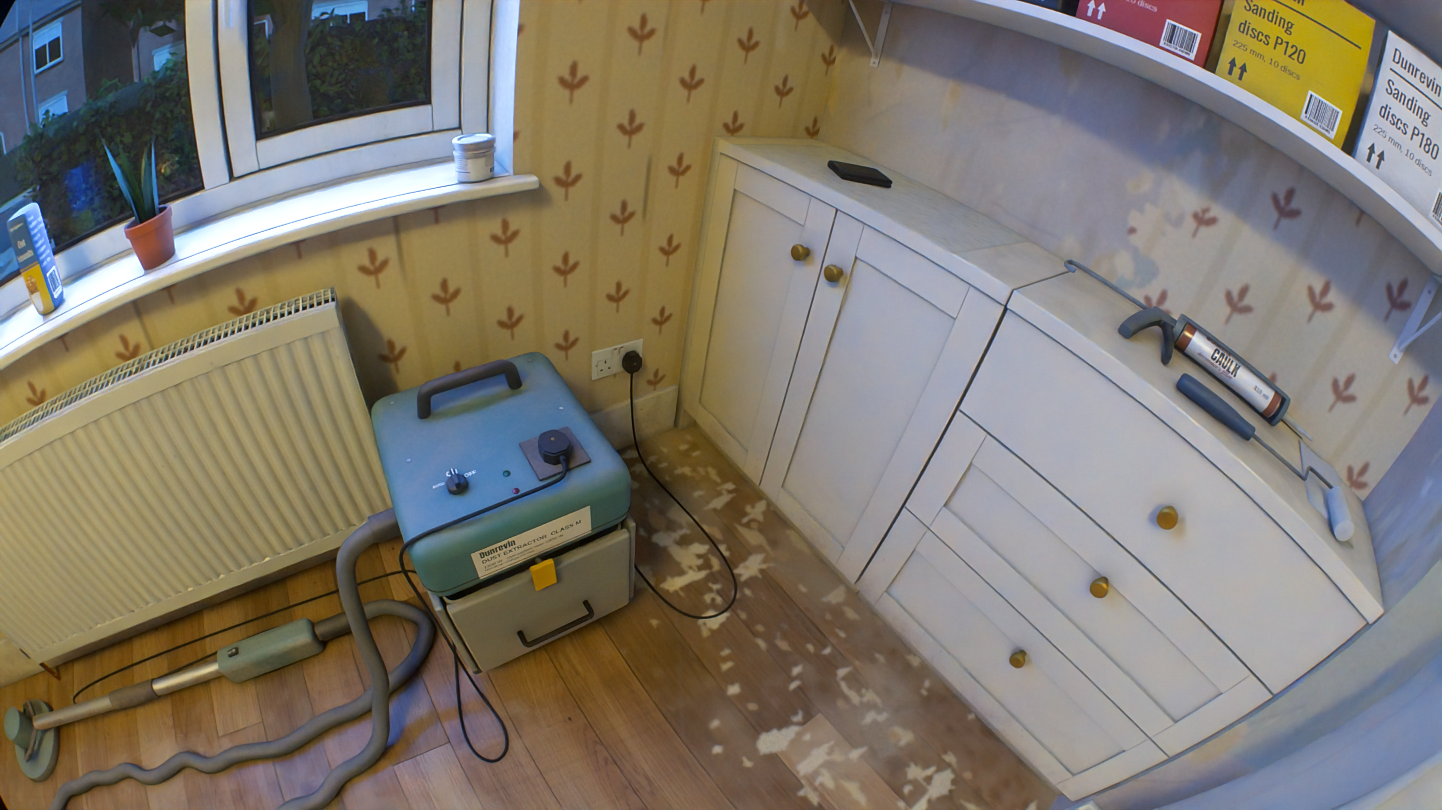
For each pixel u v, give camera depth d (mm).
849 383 1032
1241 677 493
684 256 1275
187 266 517
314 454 820
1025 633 833
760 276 1140
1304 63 319
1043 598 788
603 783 849
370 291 824
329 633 876
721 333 1320
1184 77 466
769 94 1110
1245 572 488
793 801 876
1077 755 779
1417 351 354
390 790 718
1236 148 553
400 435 785
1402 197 263
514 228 951
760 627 1182
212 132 550
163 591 659
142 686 556
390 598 1035
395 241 804
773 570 1313
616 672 1039
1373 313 421
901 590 1079
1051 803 874
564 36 762
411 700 875
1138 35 508
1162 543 595
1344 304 467
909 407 931
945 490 908
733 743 960
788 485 1291
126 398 480
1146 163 701
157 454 563
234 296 634
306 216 666
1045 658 806
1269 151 504
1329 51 276
